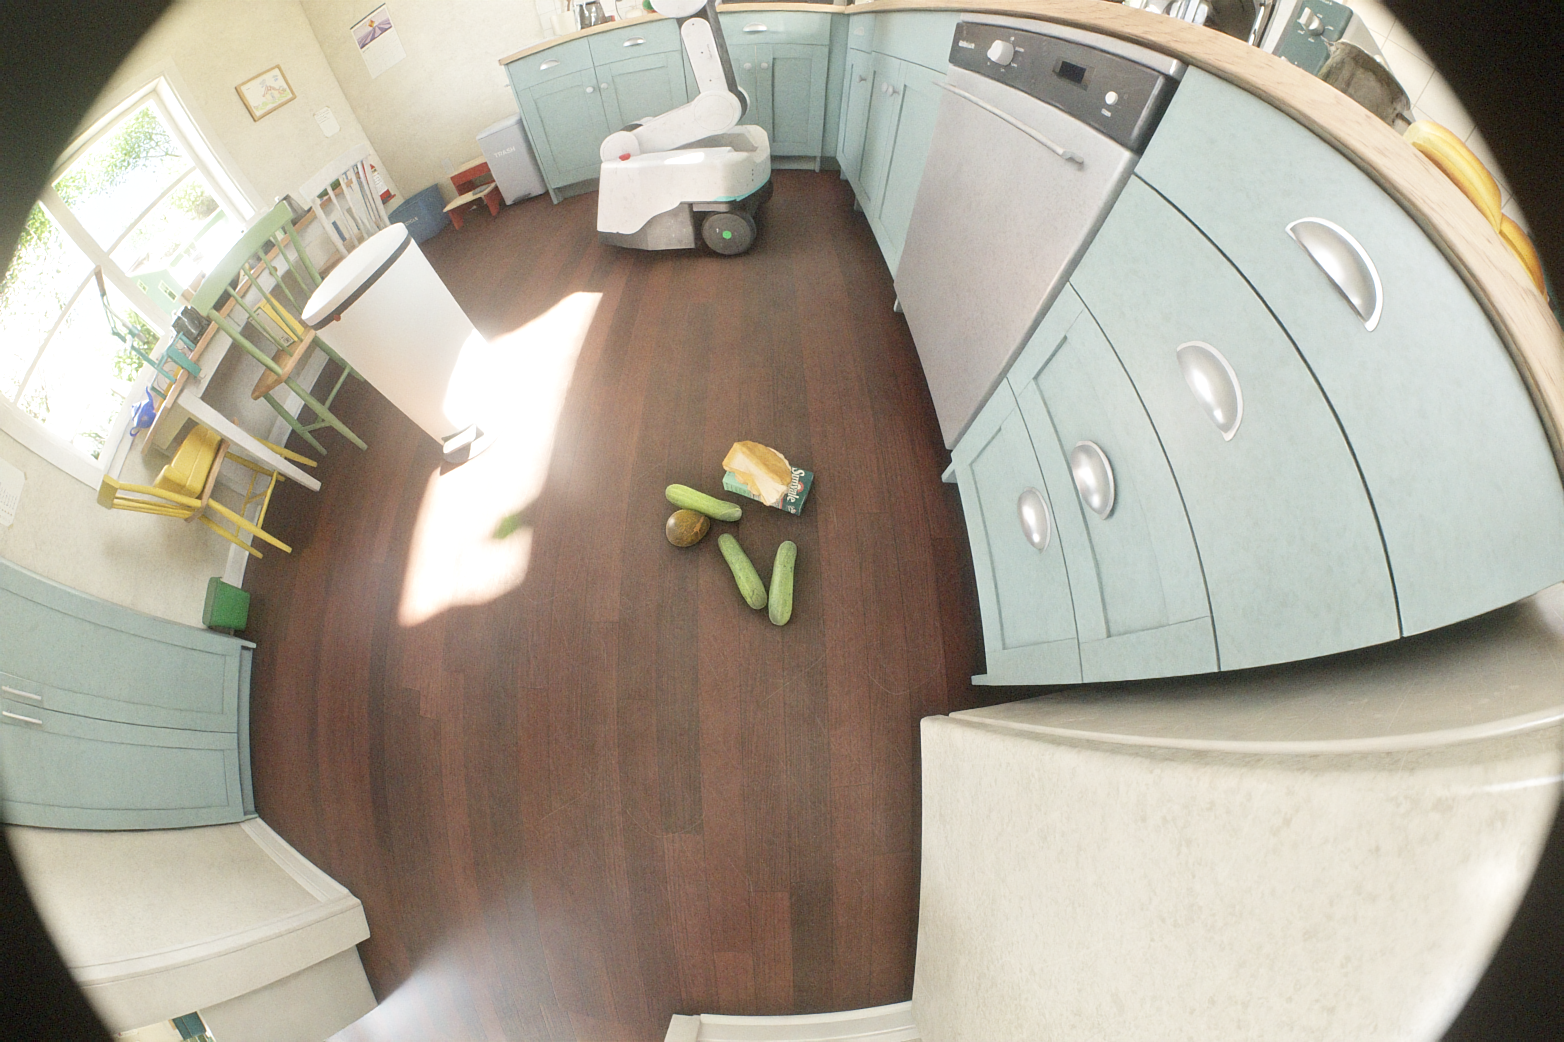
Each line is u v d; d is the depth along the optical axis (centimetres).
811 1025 46.0
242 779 45.6
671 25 62.5
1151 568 29.2
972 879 38.9
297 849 46.5
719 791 66.4
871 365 96.7
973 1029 25.2
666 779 66.9
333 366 111.9
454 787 63.0
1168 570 26.3
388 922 46.1
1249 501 16.8
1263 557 15.7
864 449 88.4
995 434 59.1
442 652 72.7
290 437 98.7
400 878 52.4
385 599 76.1
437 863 55.9
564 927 54.5
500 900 55.0
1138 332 25.6
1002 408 55.2
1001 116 26.3
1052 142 21.6
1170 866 12.8
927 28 32.2
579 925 55.0
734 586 78.6
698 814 64.9
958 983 33.4
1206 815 11.6
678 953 54.3
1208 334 17.5
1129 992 10.0
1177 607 25.1
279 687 64.5
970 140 39.5
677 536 74.3
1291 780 6.8
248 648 64.9
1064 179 25.8
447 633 74.2
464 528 82.3
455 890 54.1
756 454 77.2
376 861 52.7
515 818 62.2
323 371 112.0
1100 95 13.8
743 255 113.7
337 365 111.6
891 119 66.6
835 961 54.0
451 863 56.5
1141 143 14.1
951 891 43.8
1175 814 14.1
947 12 24.4
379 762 62.5
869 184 100.3
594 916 56.1
